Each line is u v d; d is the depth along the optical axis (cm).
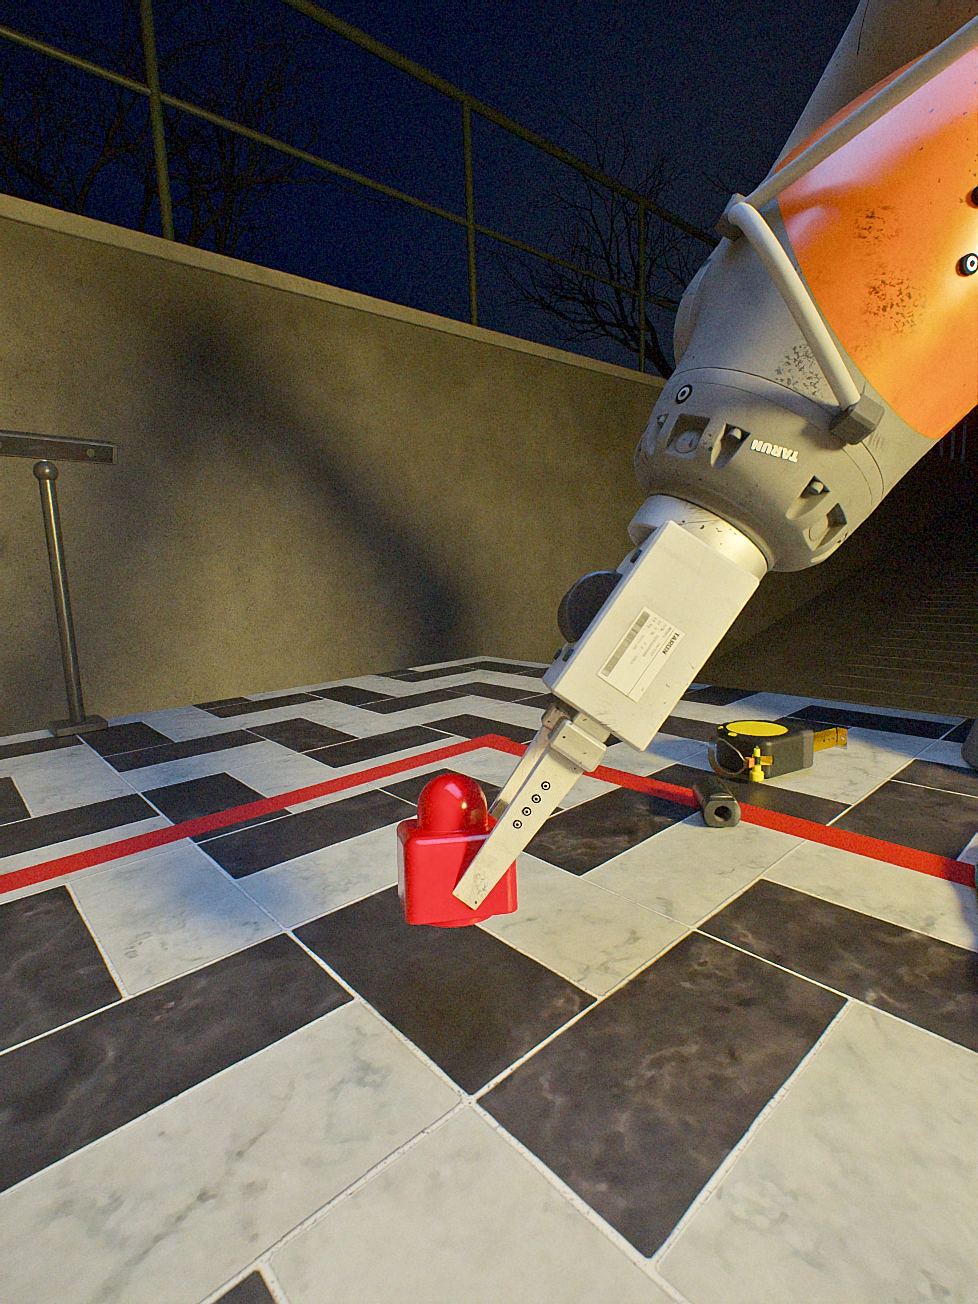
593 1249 19.4
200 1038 28.7
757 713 82.4
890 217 22.0
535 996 30.7
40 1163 22.9
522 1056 27.0
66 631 84.7
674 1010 29.4
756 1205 20.5
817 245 23.2
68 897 41.8
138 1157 23.0
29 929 38.2
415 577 236.7
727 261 26.9
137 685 177.6
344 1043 28.1
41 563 160.9
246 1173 22.2
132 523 173.6
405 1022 29.3
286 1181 21.9
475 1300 18.2
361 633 223.4
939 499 669.2
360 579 221.5
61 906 40.7
